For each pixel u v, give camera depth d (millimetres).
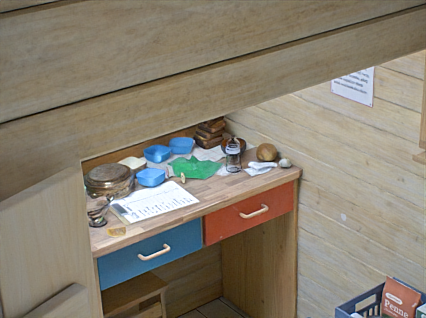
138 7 941
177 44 990
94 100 948
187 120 1037
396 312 2992
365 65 1204
